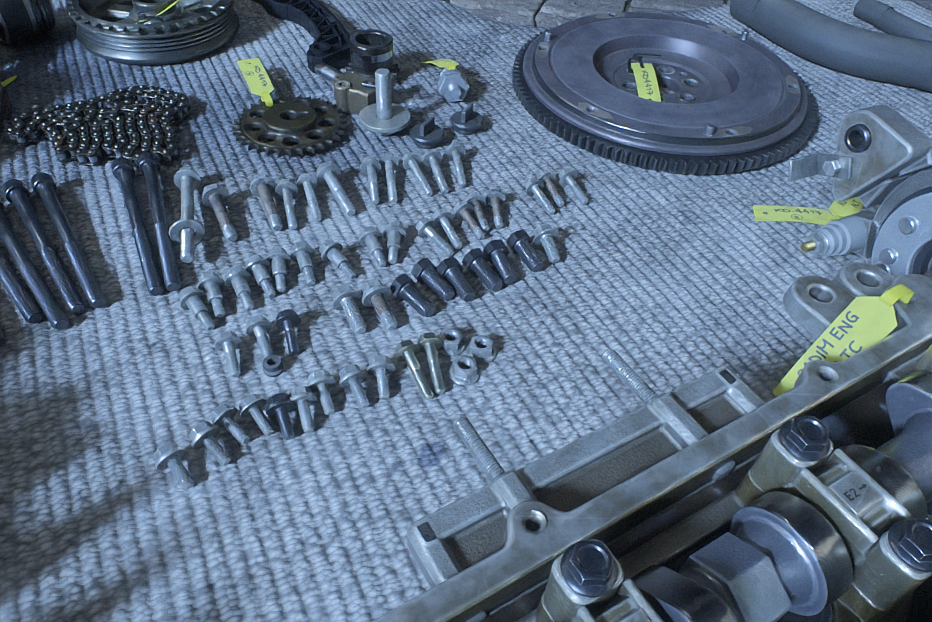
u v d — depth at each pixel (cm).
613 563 17.5
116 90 56.2
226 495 33.3
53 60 61.3
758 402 25.7
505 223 48.6
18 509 32.2
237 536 31.9
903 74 63.6
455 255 46.0
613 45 63.7
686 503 22.9
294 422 36.4
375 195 49.0
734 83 60.0
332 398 37.5
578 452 23.8
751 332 42.4
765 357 41.0
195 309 40.2
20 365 38.1
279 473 34.3
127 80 59.6
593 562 17.6
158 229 44.8
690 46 64.1
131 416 36.1
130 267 43.8
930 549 18.2
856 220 41.5
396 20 70.1
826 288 30.4
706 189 52.6
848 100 63.4
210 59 62.9
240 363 38.9
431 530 21.6
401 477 34.4
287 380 38.1
